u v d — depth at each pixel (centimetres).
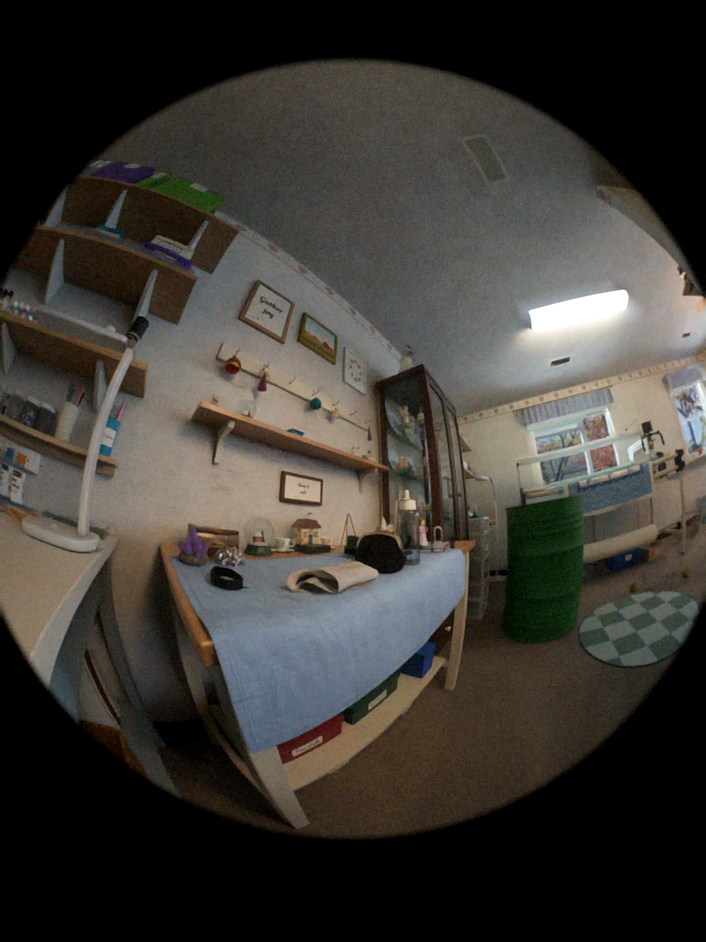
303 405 95.5
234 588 23.6
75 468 26.5
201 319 62.0
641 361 101.4
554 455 182.0
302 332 100.6
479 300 130.8
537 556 89.5
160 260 31.2
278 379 85.1
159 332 49.4
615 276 47.9
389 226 87.7
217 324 67.3
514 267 94.0
